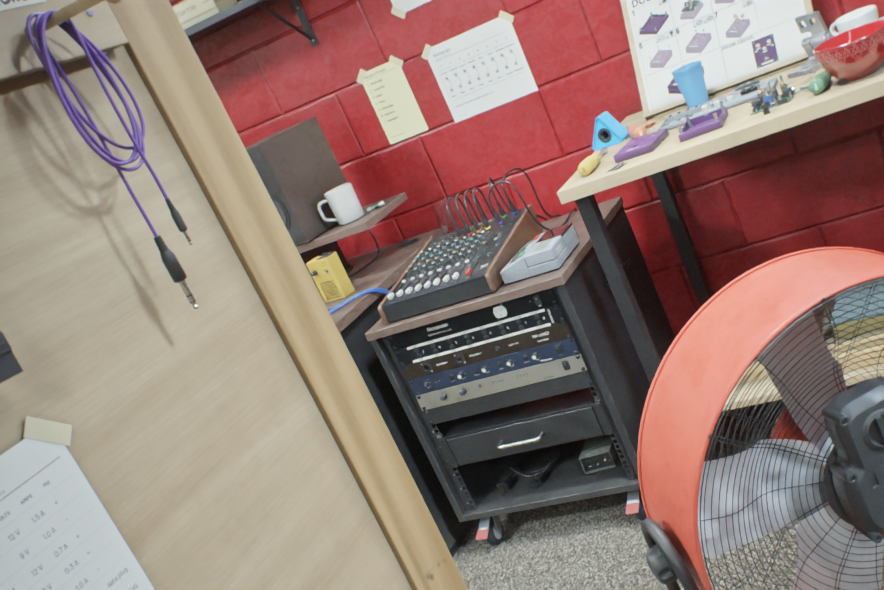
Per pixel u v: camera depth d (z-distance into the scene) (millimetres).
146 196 1036
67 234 944
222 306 1091
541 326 2433
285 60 3105
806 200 2773
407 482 1292
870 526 1524
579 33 2779
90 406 921
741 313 1548
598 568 2482
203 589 982
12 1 929
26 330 885
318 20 3014
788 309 1468
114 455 930
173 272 984
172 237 1053
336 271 2774
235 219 1130
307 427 1162
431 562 1297
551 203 3019
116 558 903
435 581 1296
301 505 1125
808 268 1576
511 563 2671
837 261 1579
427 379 2612
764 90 2149
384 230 3248
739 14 2528
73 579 864
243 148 1170
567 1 2754
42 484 859
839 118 2657
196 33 2920
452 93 2972
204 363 1049
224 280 1103
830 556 1686
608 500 2760
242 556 1034
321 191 2916
